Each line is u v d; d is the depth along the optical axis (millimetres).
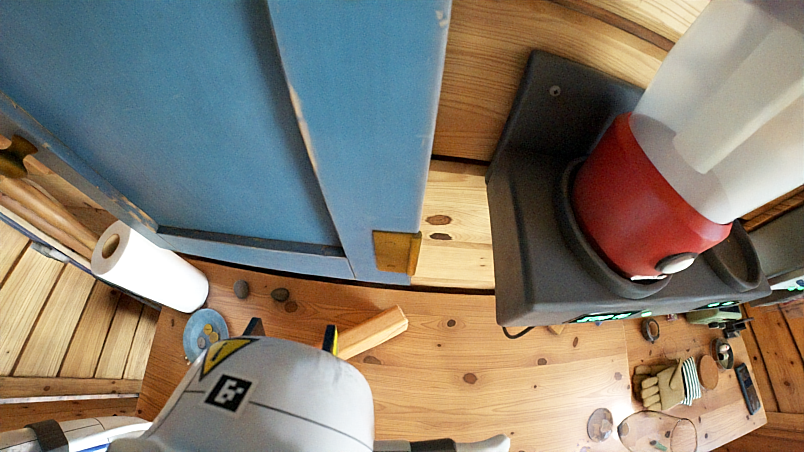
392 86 57
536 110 137
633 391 393
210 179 104
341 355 317
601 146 108
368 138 72
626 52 97
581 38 99
